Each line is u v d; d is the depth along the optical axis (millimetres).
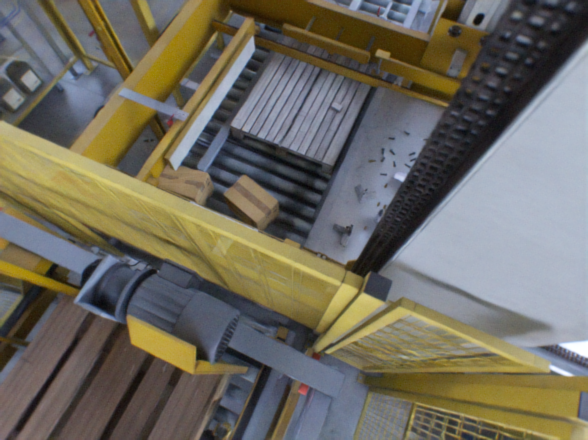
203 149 2750
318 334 2655
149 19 2684
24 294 1912
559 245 519
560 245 518
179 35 2569
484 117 436
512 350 749
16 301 2603
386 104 2611
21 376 1582
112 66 3426
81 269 1321
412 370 1508
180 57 2674
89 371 1724
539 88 340
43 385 1685
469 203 521
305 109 2744
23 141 914
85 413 1533
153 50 2469
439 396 1308
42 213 2343
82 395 1686
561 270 572
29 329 2011
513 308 774
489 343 753
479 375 1316
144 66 2416
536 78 360
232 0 3023
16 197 2179
